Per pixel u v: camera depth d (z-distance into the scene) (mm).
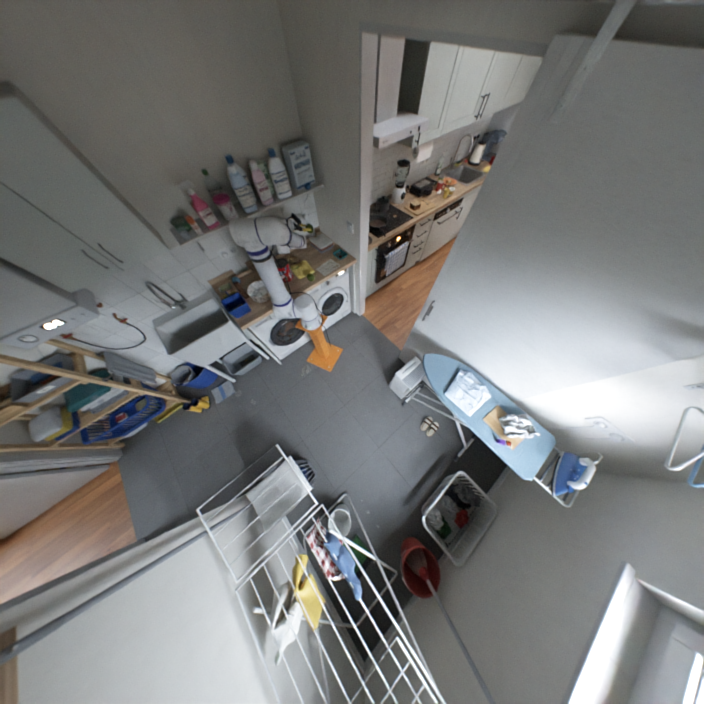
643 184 520
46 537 1708
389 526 1704
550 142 594
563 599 900
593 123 522
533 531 1237
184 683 643
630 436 967
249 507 1362
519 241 797
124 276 1366
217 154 1254
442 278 1200
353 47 882
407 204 2331
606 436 1060
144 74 925
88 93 873
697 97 415
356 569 1583
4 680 424
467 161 2806
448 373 1408
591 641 732
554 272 771
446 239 3156
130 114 971
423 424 2022
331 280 1993
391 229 2107
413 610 1424
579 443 1218
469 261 1007
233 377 2349
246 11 982
